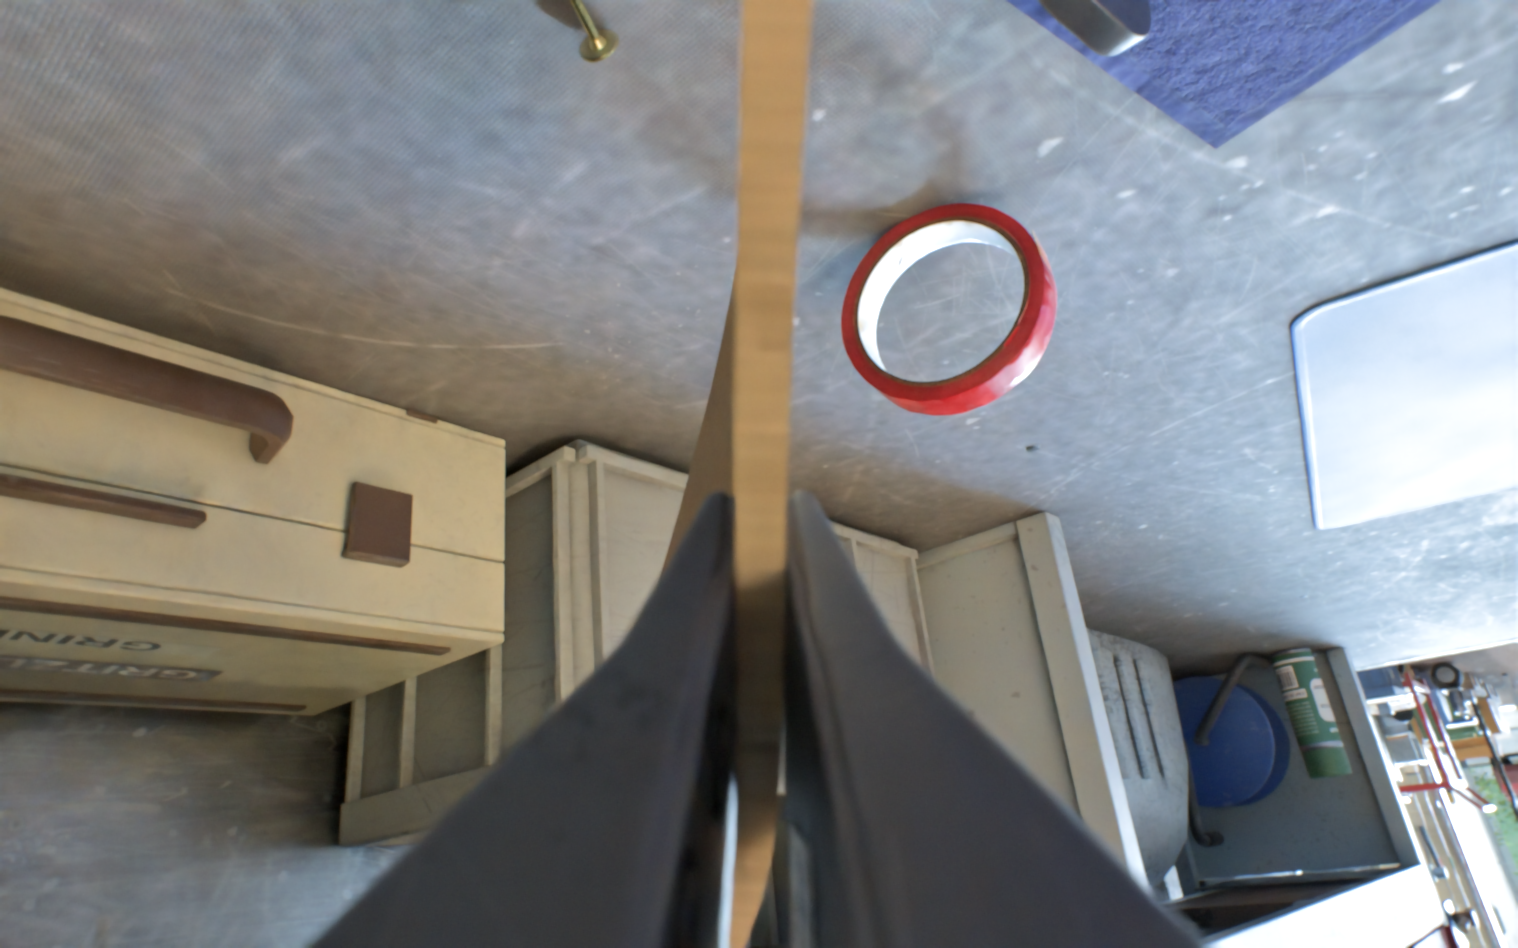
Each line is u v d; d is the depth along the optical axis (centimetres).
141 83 32.7
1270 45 35.8
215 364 47.6
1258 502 87.9
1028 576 83.0
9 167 35.5
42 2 29.6
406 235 41.3
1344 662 168.1
